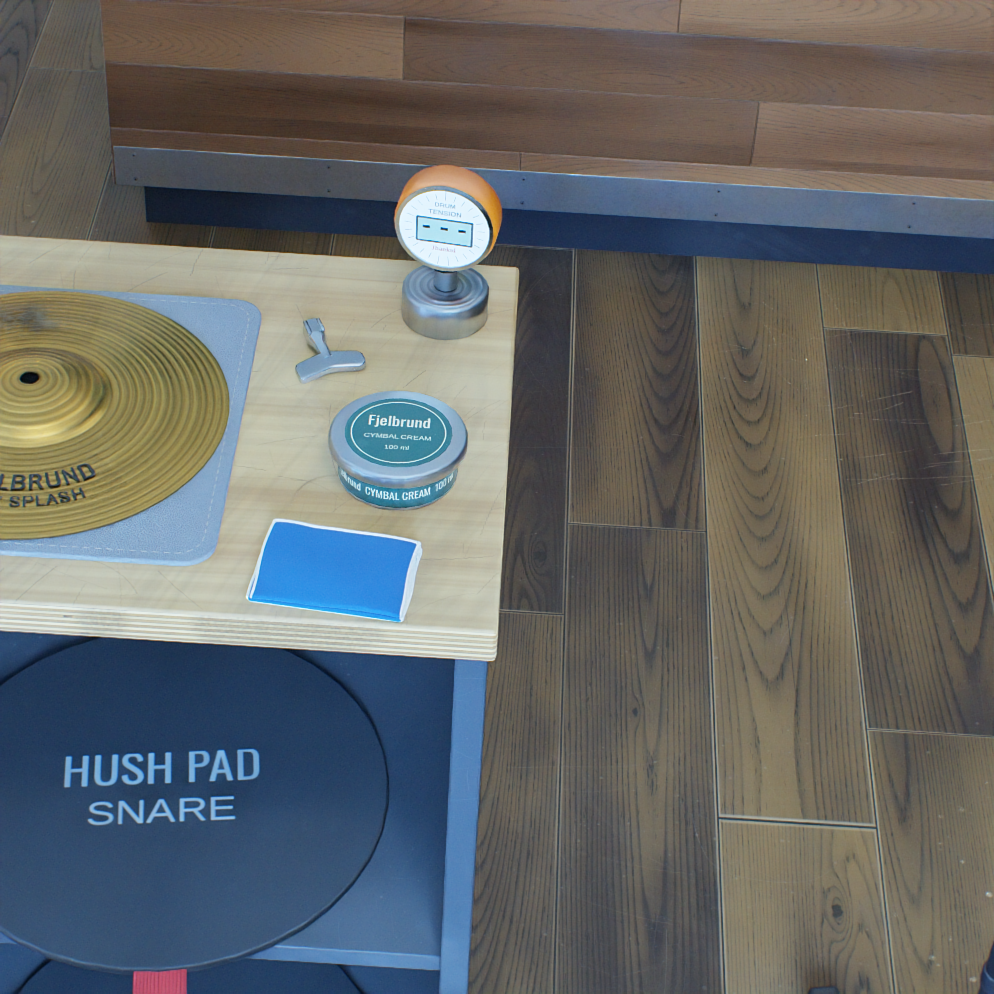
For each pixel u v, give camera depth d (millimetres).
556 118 2871
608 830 2302
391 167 2927
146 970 1586
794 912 2234
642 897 2240
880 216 2943
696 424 2792
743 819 2321
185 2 2788
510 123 2879
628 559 2605
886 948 2206
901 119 2850
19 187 3110
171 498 1440
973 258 3041
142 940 1603
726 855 2284
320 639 1378
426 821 1705
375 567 1389
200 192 3027
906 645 2520
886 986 2173
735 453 2754
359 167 2929
